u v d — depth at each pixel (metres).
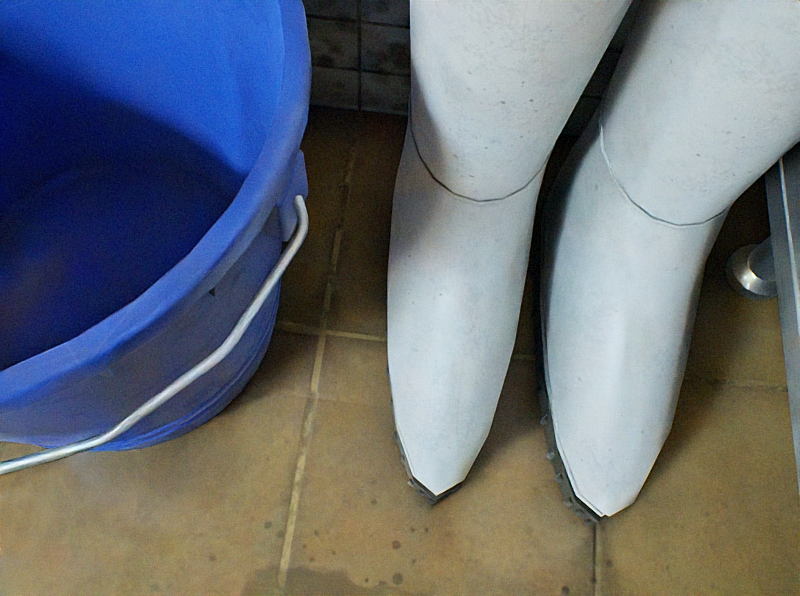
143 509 0.454
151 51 0.425
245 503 0.457
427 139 0.364
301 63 0.274
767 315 0.520
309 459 0.469
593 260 0.415
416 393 0.411
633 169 0.366
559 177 0.480
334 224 0.541
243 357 0.416
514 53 0.272
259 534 0.450
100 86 0.456
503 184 0.364
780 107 0.281
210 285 0.246
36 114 0.462
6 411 0.227
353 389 0.489
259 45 0.341
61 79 0.447
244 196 0.249
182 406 0.389
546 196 0.556
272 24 0.306
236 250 0.248
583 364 0.415
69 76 0.446
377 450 0.473
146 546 0.445
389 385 0.486
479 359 0.406
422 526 0.454
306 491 0.461
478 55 0.280
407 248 0.422
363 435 0.477
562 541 0.453
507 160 0.342
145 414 0.269
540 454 0.475
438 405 0.405
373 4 0.476
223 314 0.311
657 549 0.453
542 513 0.460
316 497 0.460
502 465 0.471
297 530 0.451
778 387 0.498
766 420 0.488
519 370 0.498
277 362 0.495
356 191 0.553
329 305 0.514
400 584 0.440
